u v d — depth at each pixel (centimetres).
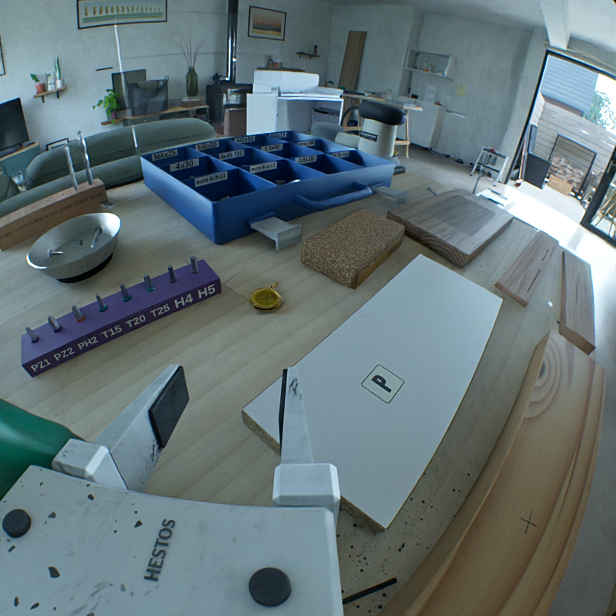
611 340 144.4
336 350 19.5
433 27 357.2
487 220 39.7
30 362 16.0
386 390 17.4
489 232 36.4
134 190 41.6
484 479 13.6
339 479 13.3
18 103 198.1
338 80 506.7
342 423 15.7
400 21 358.5
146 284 22.0
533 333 25.0
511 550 9.4
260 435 15.8
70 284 24.3
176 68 330.5
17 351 17.9
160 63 309.9
